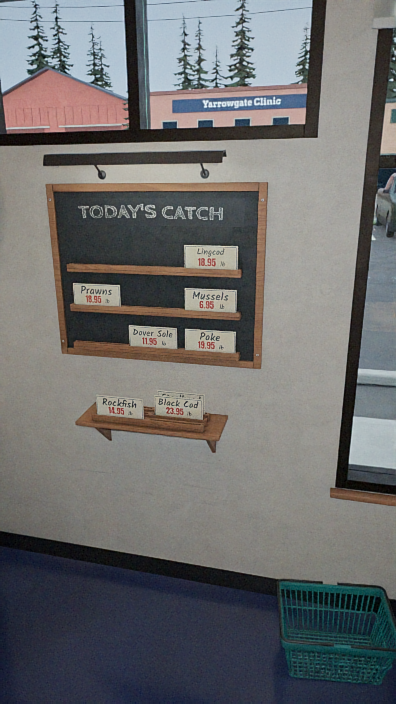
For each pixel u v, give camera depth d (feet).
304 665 6.633
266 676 6.527
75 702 6.231
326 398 6.581
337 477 6.871
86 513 8.173
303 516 7.212
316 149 5.697
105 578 8.142
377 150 5.536
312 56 5.410
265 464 7.101
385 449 11.865
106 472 7.820
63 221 6.649
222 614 7.452
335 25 5.290
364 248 5.880
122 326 6.916
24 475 8.243
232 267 6.170
